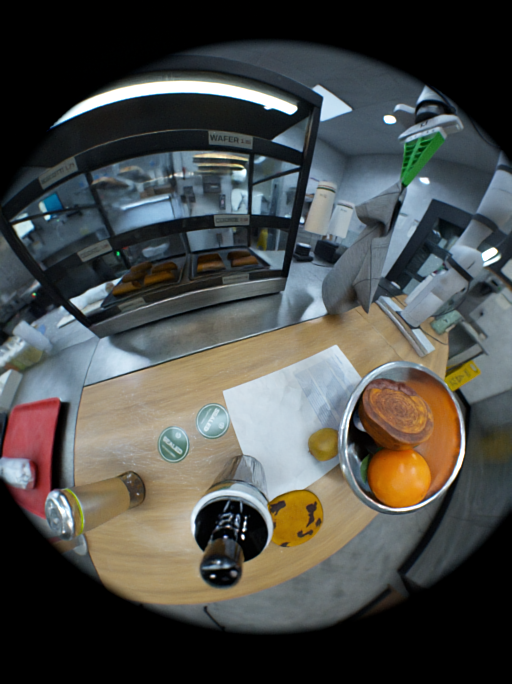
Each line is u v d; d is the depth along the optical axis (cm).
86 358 18.7
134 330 26.7
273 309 36.4
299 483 12.8
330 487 12.2
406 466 6.7
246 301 37.6
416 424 8.6
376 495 7.0
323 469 14.1
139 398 17.4
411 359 29.8
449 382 94.4
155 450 13.0
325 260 77.1
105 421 12.9
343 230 34.7
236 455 15.0
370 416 11.5
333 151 110.1
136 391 18.0
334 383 23.9
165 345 25.3
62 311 21.6
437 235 47.1
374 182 116.8
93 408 13.2
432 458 7.9
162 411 17.1
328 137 82.0
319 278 54.7
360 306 44.3
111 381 17.6
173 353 24.4
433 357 31.6
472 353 76.1
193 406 18.7
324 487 12.3
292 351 28.0
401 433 8.5
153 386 19.4
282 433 17.7
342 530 7.3
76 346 19.7
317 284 50.2
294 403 21.0
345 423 12.8
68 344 19.1
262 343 28.6
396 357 29.8
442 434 8.6
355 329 35.1
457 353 94.9
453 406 8.4
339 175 152.9
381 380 15.5
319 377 24.5
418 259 65.6
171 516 7.3
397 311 38.7
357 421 15.3
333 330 33.6
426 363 29.3
